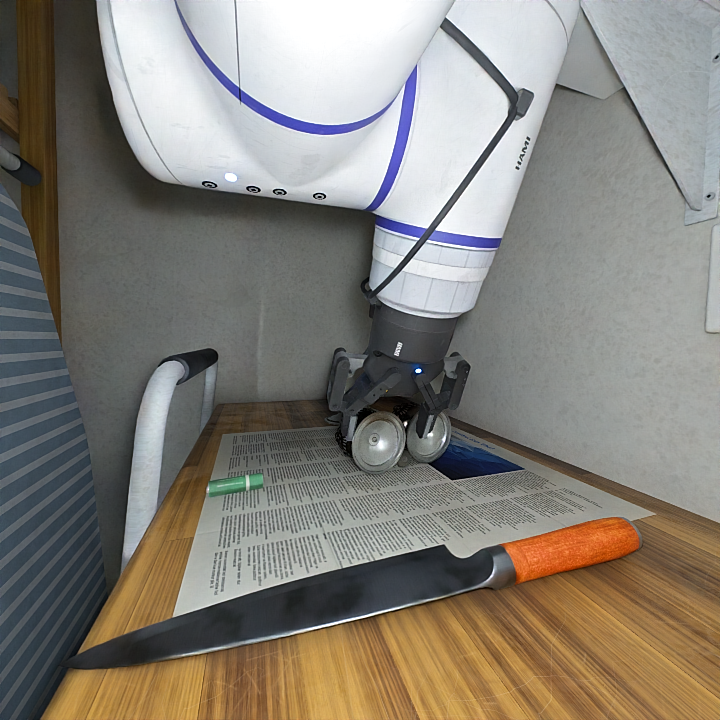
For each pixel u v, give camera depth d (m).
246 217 0.714
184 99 0.140
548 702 0.129
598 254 0.356
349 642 0.154
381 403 0.748
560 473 0.359
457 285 0.234
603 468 0.351
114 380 0.653
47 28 0.572
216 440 0.458
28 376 0.441
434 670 0.142
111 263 0.641
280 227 0.738
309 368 0.777
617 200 0.337
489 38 0.165
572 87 0.331
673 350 0.292
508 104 0.178
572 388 0.386
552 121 0.411
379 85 0.118
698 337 0.275
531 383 0.444
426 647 0.152
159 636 0.150
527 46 0.166
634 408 0.323
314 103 0.119
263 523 0.253
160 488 0.690
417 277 0.232
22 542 0.405
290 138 0.141
